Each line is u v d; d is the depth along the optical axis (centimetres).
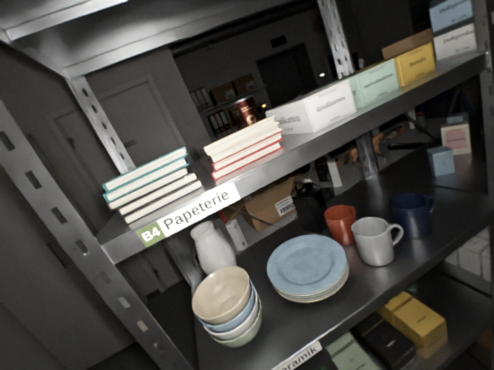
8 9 31.4
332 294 49.2
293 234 76.2
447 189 64.5
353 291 47.8
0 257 140.6
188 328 175.5
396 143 119.4
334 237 62.2
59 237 25.8
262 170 32.0
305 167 254.6
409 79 43.2
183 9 53.1
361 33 386.2
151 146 206.3
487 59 41.5
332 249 56.1
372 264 51.3
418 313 63.0
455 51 53.9
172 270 234.4
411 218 51.4
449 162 69.3
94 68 56.5
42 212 24.8
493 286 64.3
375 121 36.2
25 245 143.8
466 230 49.5
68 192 188.9
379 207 70.3
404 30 322.6
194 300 47.4
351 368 57.8
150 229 29.0
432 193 65.7
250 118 61.7
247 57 341.6
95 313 165.4
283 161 32.7
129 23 49.0
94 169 196.0
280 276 55.2
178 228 30.0
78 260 26.9
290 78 404.8
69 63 53.6
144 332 31.1
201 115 222.6
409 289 79.9
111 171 200.3
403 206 58.0
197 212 30.4
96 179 197.9
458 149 77.9
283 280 53.4
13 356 136.6
